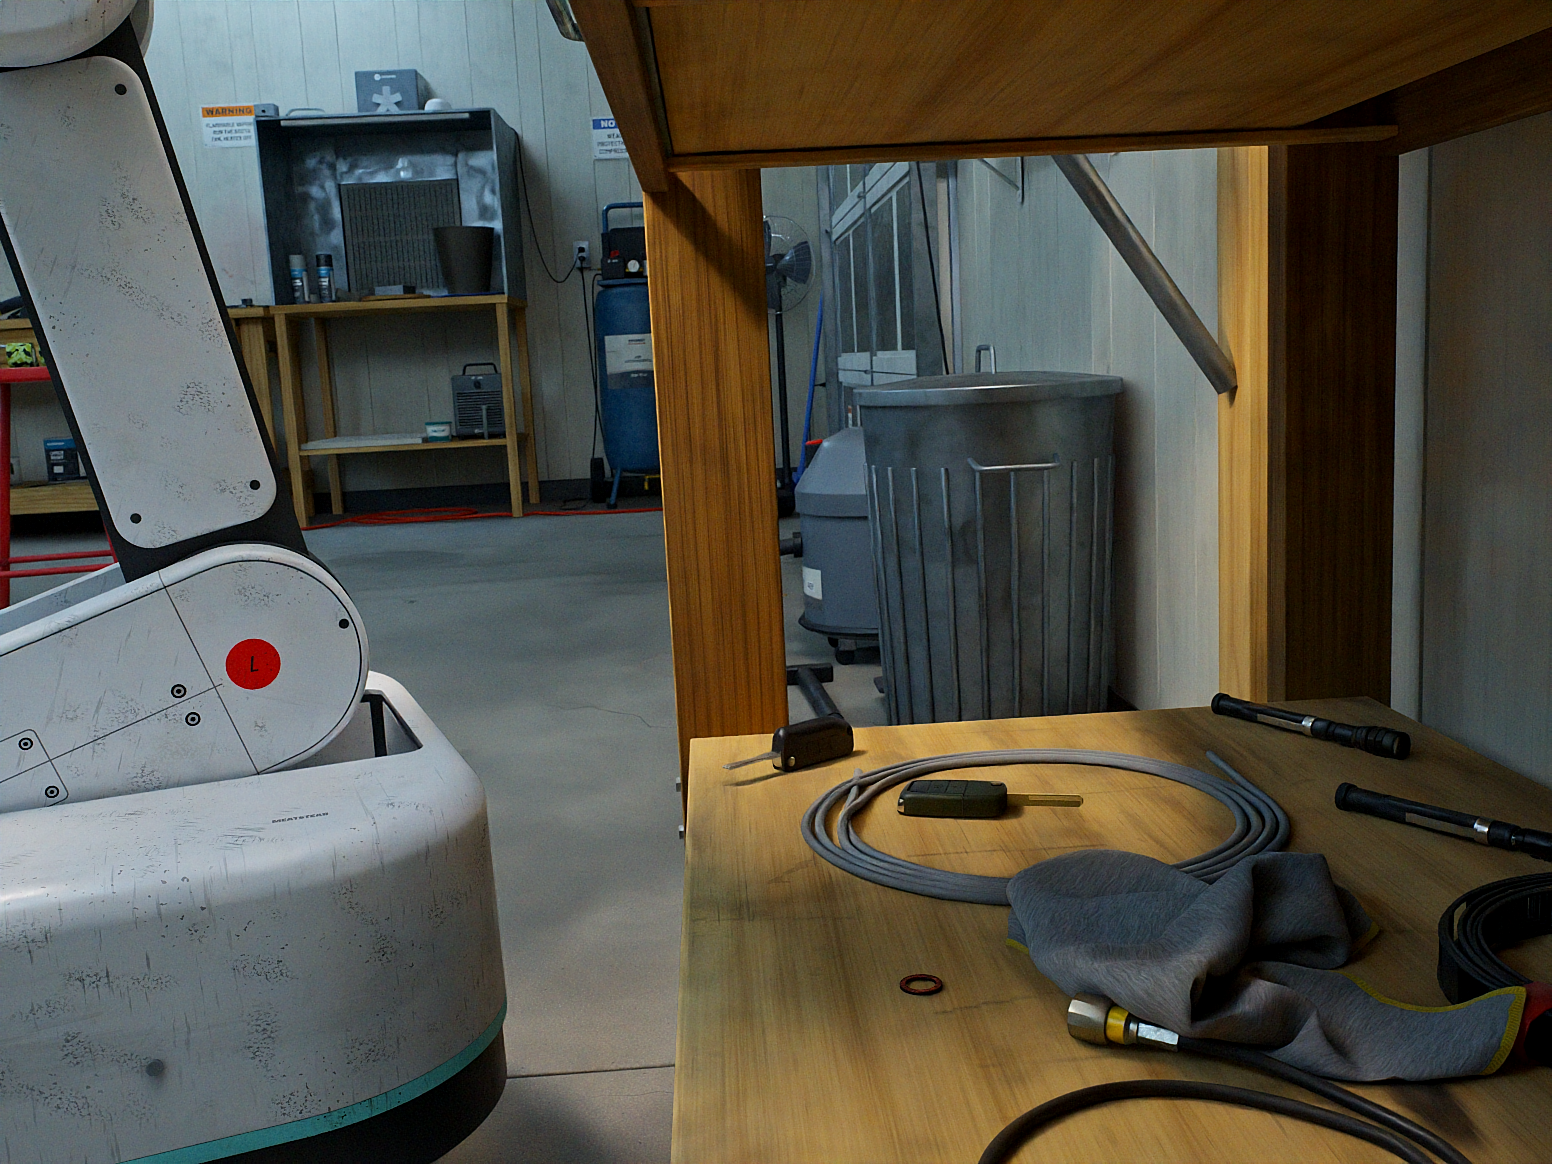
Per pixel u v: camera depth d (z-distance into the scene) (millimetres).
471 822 799
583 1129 1165
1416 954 690
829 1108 577
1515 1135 533
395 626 3542
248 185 6372
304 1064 718
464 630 3439
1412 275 1170
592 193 6458
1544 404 995
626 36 564
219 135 6330
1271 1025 585
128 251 823
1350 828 868
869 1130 559
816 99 853
